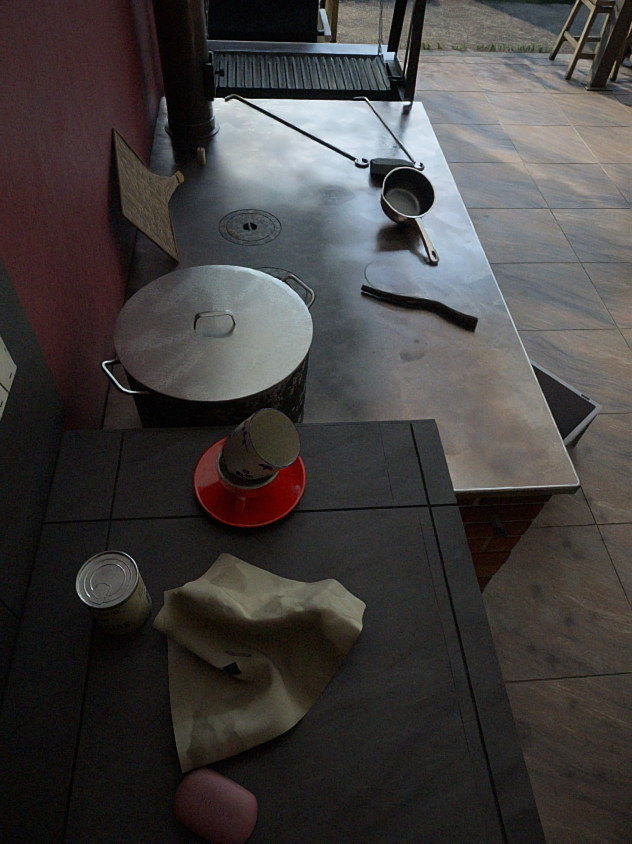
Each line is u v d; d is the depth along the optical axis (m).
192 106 1.801
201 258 1.501
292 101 2.071
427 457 0.915
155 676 0.698
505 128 3.555
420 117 2.048
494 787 0.647
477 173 3.212
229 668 0.678
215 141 1.870
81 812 0.613
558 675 1.598
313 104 2.065
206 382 0.930
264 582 0.766
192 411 0.936
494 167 3.261
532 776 1.446
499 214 2.974
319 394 1.241
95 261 1.156
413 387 1.267
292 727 0.672
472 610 0.768
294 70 2.215
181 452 0.897
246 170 1.773
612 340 2.439
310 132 1.939
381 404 1.233
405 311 1.417
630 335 2.463
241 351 0.975
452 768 0.655
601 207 3.066
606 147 3.474
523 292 2.601
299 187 1.731
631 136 3.579
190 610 0.724
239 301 1.051
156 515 0.829
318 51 2.406
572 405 1.982
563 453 1.179
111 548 0.795
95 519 0.820
